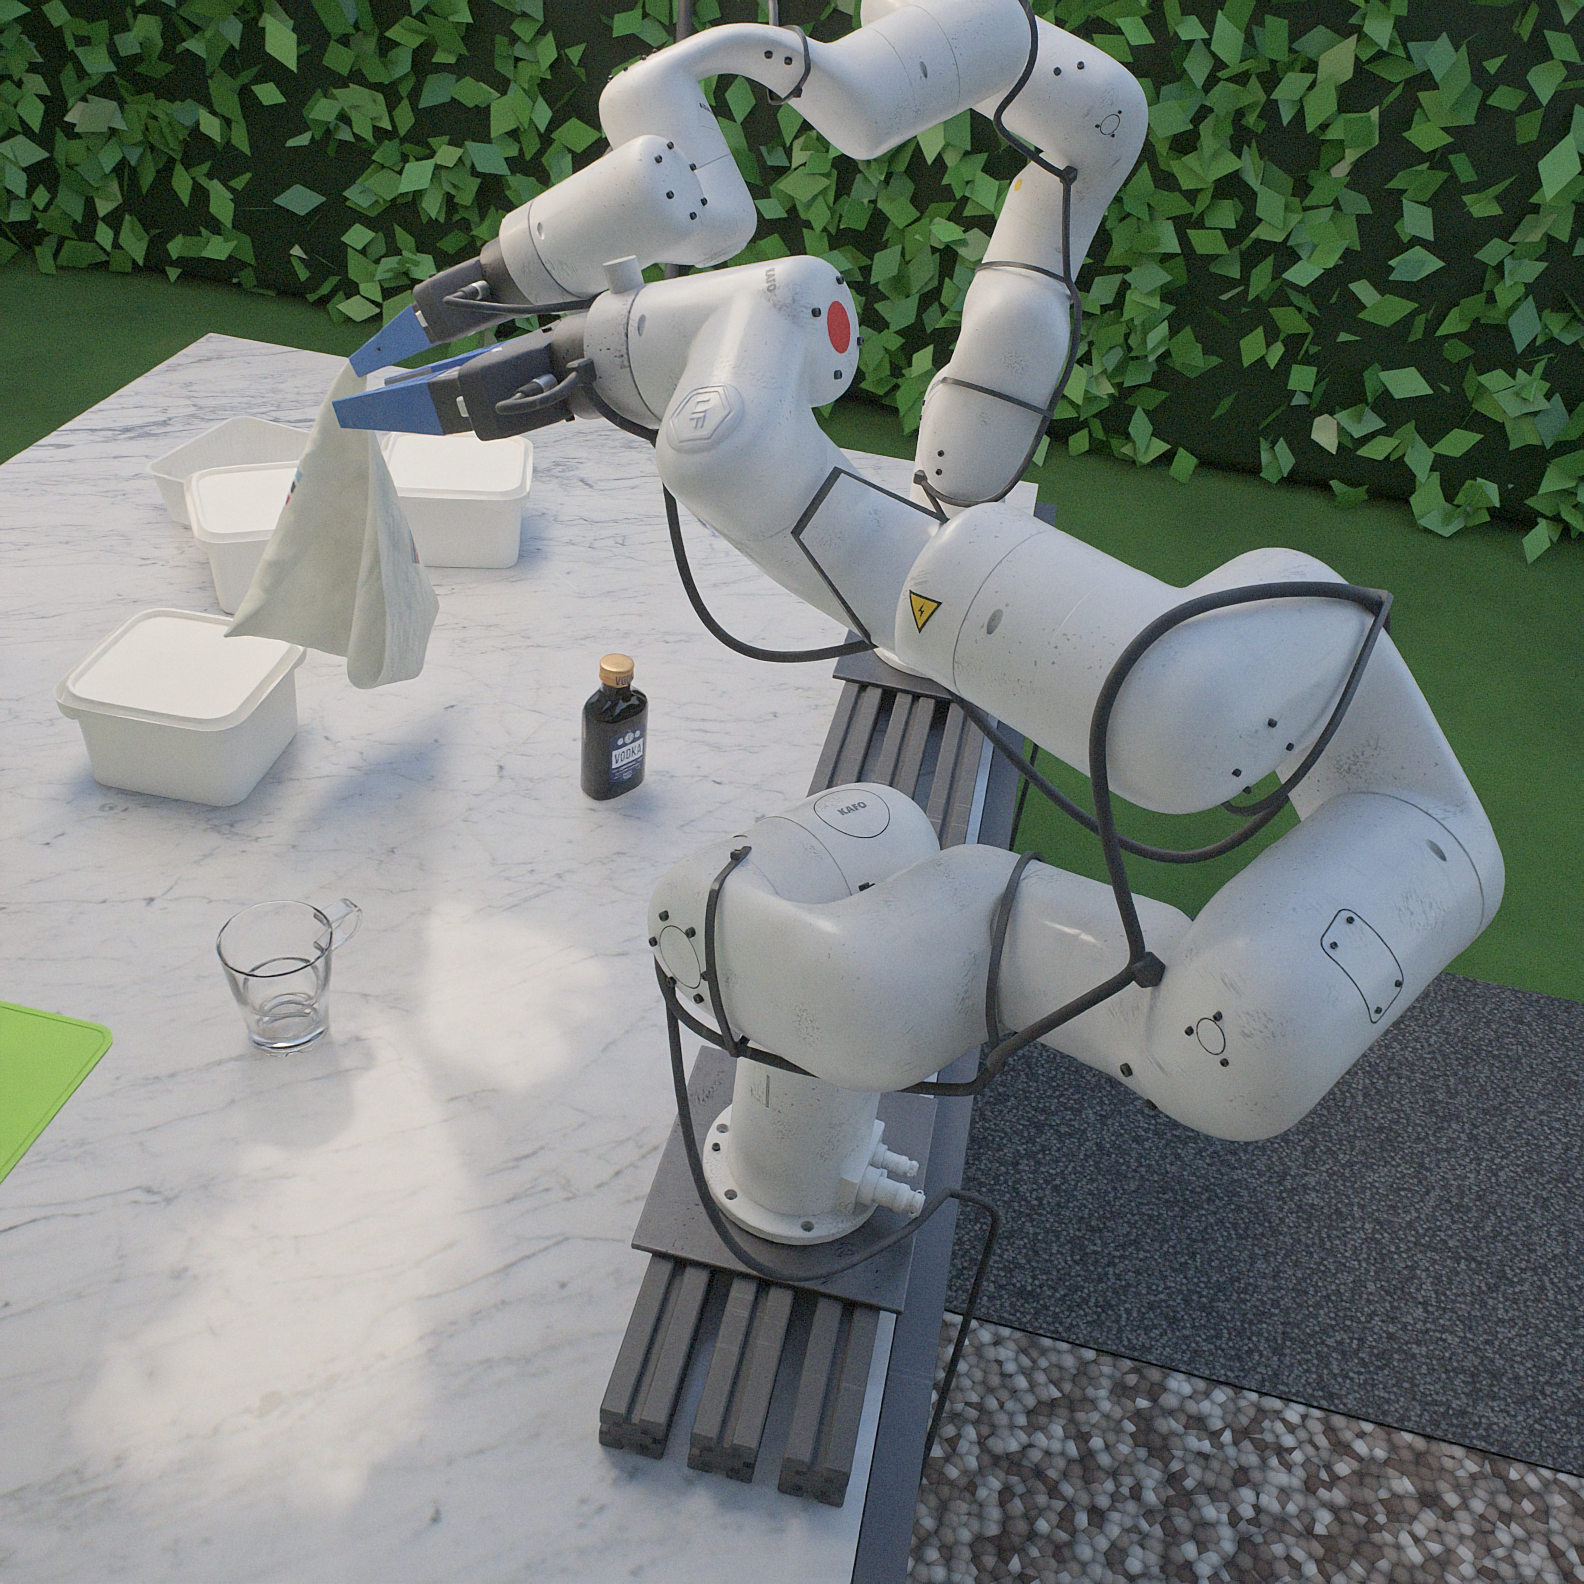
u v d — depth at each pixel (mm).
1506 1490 1668
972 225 3666
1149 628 561
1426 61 3151
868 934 678
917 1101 1054
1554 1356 1809
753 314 714
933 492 1342
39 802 1288
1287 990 546
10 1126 1013
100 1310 913
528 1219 996
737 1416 858
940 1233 1024
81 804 1292
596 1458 869
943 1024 676
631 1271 972
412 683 1491
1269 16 3082
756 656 810
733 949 728
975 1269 1827
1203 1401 1720
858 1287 926
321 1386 887
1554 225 3332
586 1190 1020
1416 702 610
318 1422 870
